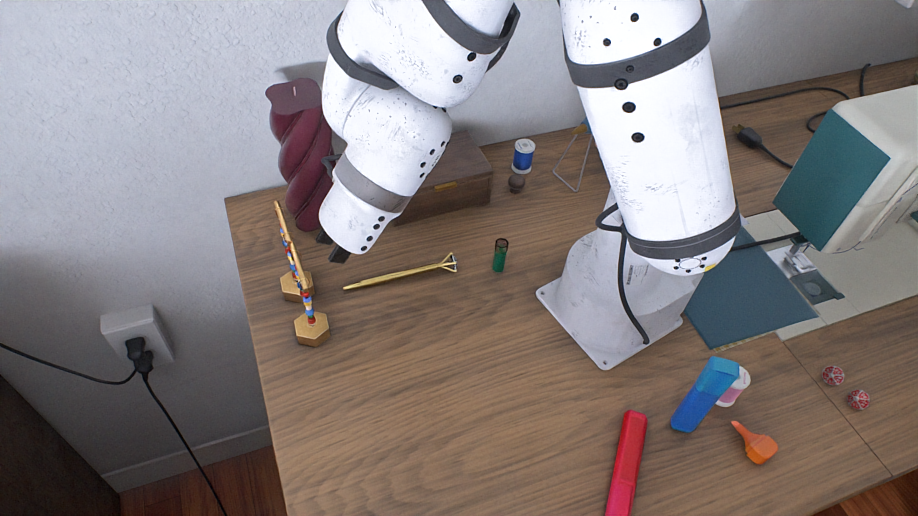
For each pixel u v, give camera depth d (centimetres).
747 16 95.1
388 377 68.2
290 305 73.7
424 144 55.3
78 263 84.4
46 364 88.1
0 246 78.2
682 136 39.4
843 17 103.2
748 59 102.4
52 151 71.5
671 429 66.1
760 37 99.6
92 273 86.5
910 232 87.4
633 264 63.3
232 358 112.0
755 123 101.8
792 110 104.7
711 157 41.2
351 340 71.0
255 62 72.3
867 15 105.0
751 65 103.8
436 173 81.1
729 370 56.6
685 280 69.6
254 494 132.0
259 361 68.6
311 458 62.0
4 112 66.4
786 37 101.8
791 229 86.5
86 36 63.7
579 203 87.5
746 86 107.3
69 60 64.9
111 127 71.9
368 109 55.3
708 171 41.8
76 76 66.3
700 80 37.3
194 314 100.0
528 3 79.6
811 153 69.9
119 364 102.4
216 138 77.8
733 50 99.6
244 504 130.5
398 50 48.6
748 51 101.0
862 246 85.1
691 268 49.2
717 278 79.8
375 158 55.9
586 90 38.8
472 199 84.7
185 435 125.0
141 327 92.8
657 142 39.7
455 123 90.0
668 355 72.1
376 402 66.3
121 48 65.8
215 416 123.9
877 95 66.9
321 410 65.3
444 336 72.1
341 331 71.7
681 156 40.5
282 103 68.4
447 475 61.6
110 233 82.7
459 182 81.2
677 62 35.9
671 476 62.8
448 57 47.6
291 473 60.9
